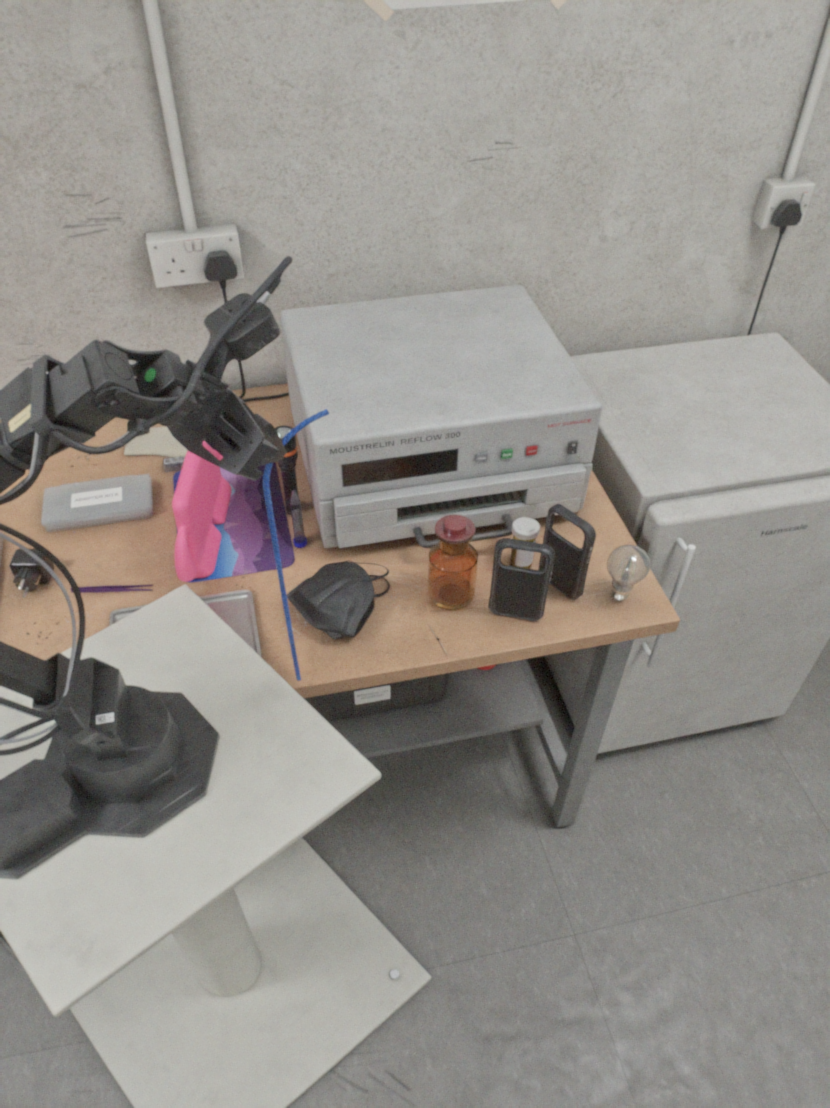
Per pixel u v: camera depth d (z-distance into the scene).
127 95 1.285
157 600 1.263
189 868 0.978
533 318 1.452
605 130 1.486
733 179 1.607
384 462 1.269
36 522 1.434
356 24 1.282
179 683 1.159
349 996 1.632
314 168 1.429
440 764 2.002
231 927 1.429
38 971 0.895
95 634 1.218
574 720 2.022
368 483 1.292
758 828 1.886
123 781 0.990
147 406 0.680
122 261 1.473
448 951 1.704
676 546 1.469
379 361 1.359
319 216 1.492
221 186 1.417
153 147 1.349
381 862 1.835
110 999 1.623
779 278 1.799
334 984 1.647
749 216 1.674
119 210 1.409
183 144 1.355
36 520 1.438
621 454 1.531
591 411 1.284
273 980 1.652
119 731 0.964
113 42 1.229
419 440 1.253
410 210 1.519
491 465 1.320
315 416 0.851
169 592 1.326
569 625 1.281
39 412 0.655
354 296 1.620
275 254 1.525
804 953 1.694
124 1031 1.583
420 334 1.415
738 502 1.449
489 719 1.835
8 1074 1.537
